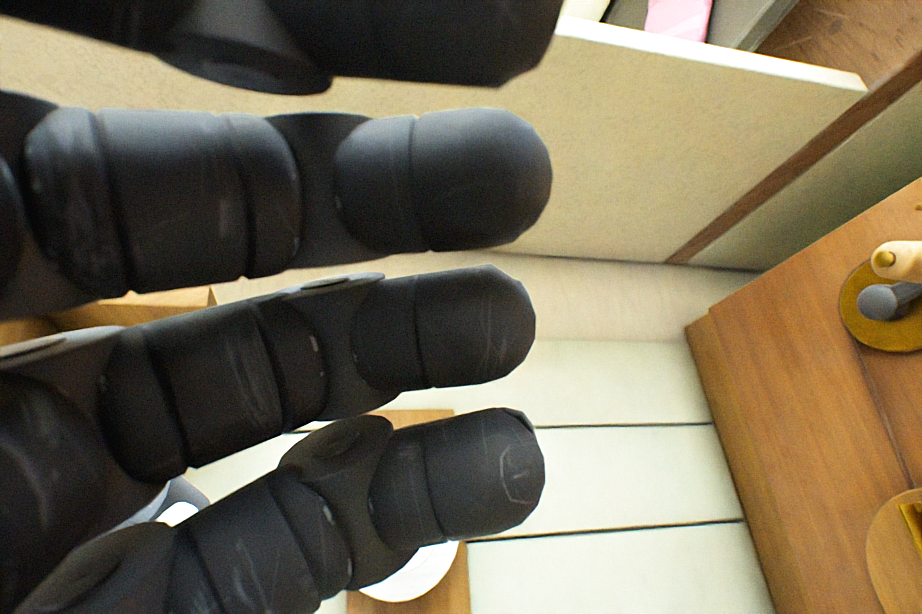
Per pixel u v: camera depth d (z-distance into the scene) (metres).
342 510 0.089
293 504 0.086
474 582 0.403
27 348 0.073
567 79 0.359
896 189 0.512
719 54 0.361
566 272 0.593
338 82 0.348
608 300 0.588
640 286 0.610
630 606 0.423
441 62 0.052
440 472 0.088
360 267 0.530
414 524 0.088
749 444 0.485
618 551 0.442
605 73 0.357
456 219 0.075
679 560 0.451
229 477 0.398
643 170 0.457
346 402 0.094
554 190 0.475
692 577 0.446
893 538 0.325
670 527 0.476
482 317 0.087
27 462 0.055
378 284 0.096
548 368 0.512
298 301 0.090
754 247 0.601
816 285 0.396
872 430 0.352
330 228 0.078
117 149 0.061
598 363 0.530
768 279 0.439
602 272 0.607
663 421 0.515
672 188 0.485
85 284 0.063
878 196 0.521
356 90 0.355
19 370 0.064
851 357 0.368
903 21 0.369
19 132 0.056
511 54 0.052
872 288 0.335
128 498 0.075
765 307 0.441
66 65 0.322
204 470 0.396
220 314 0.085
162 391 0.075
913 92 0.394
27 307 0.057
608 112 0.390
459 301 0.088
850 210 0.542
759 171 0.470
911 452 0.328
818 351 0.392
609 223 0.532
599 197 0.490
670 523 0.466
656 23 0.522
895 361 0.339
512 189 0.072
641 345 0.554
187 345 0.079
